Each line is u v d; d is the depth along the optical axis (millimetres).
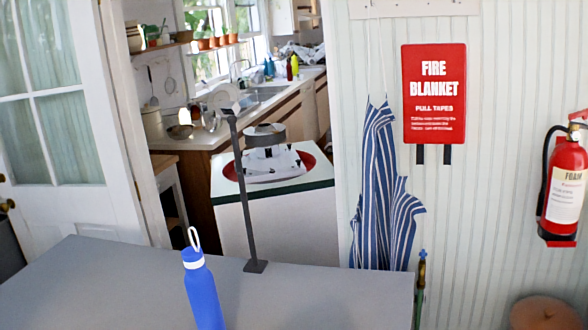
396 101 1154
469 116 1100
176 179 2399
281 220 1905
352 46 1137
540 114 1029
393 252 1289
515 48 992
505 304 1271
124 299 1077
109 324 975
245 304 1030
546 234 1022
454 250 1262
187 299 1066
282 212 1892
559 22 926
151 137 2588
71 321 985
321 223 1947
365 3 1064
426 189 1220
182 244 2779
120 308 1039
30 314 1010
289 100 3789
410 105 1106
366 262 1281
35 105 1497
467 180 1168
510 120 1064
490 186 1150
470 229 1219
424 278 1228
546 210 1016
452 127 1089
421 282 1228
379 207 1272
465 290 1301
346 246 1384
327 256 2017
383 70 1091
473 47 1030
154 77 2876
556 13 920
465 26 1017
